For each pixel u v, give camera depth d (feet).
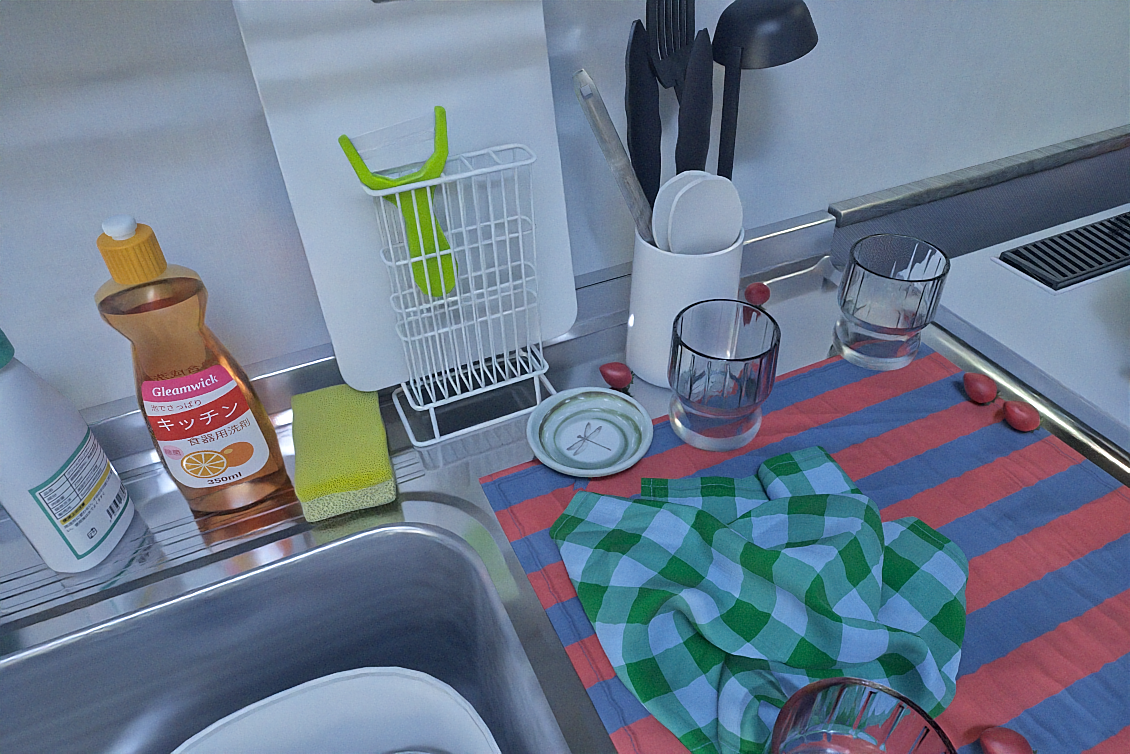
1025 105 2.705
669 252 1.850
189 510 1.807
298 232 1.851
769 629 1.449
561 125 1.981
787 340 2.257
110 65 1.493
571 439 1.912
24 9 1.388
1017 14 2.433
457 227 1.850
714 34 1.836
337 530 1.760
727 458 1.886
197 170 1.672
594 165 2.095
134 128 1.573
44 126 1.505
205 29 1.525
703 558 1.592
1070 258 2.481
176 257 1.762
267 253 1.849
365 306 1.837
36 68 1.446
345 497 1.740
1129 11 2.648
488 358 2.214
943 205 2.745
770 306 2.396
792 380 2.110
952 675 1.399
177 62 1.537
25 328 1.713
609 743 1.356
